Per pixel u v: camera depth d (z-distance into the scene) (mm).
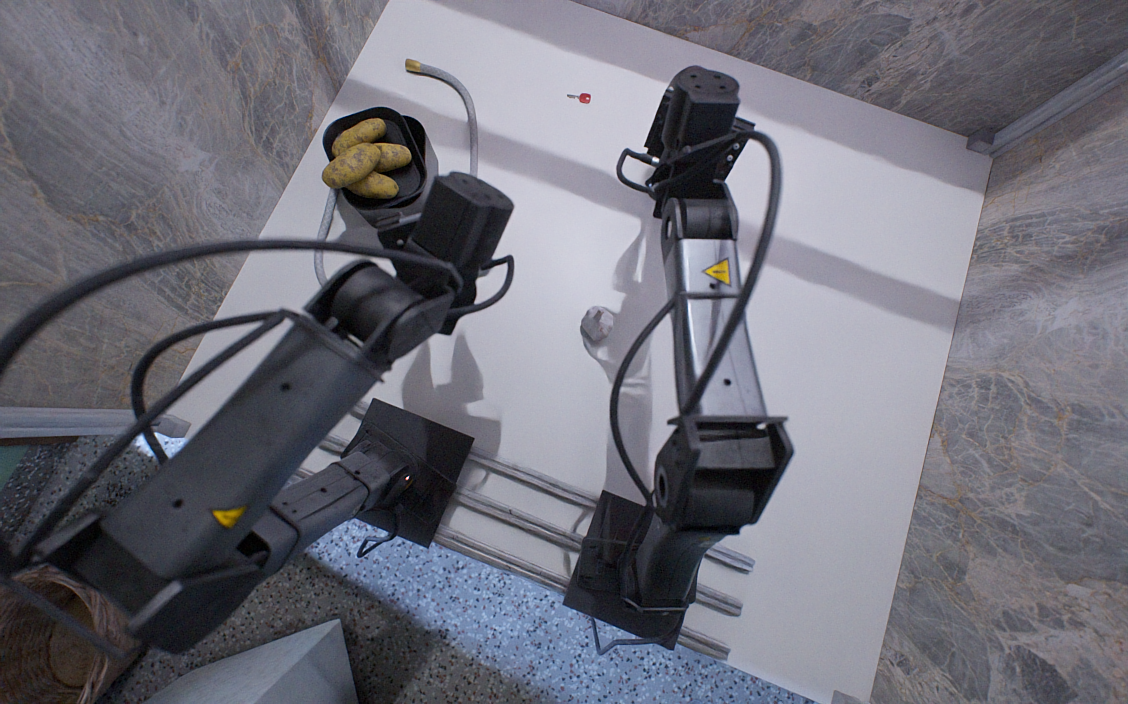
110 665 1194
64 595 1350
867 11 704
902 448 732
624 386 742
